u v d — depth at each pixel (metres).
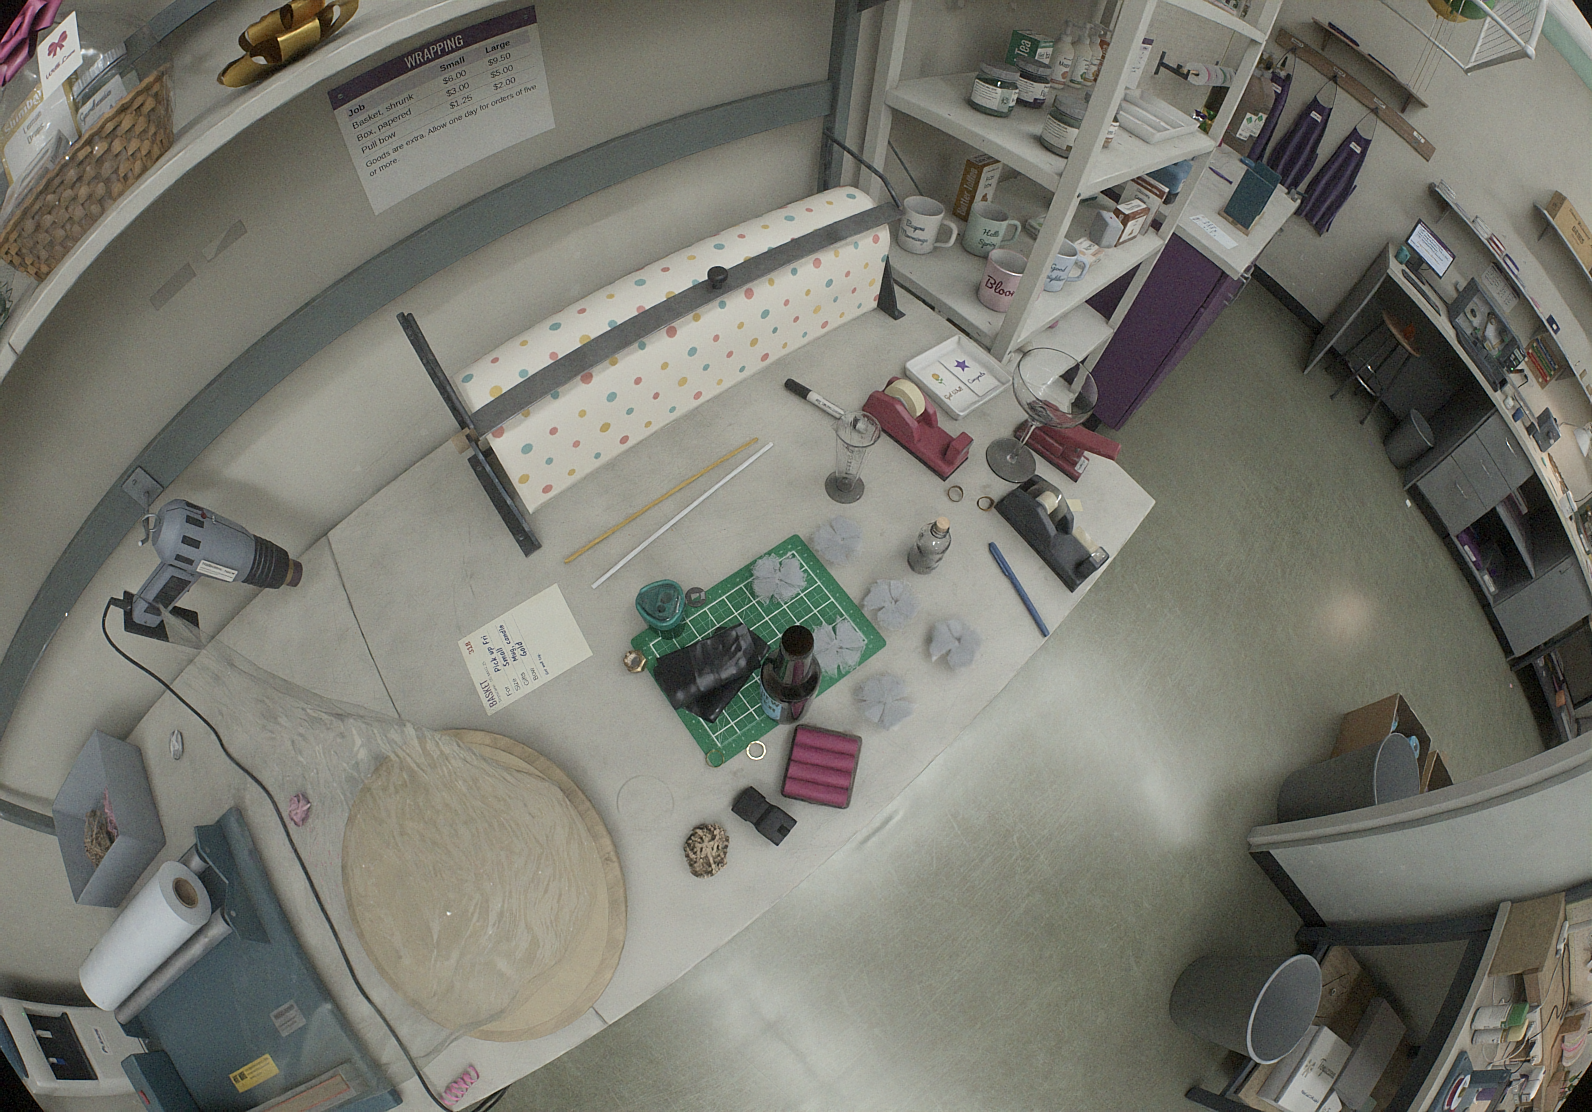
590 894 0.492
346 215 0.444
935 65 0.852
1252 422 2.160
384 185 0.454
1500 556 1.754
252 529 0.593
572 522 0.718
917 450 0.779
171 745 0.490
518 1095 0.952
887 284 0.876
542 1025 0.421
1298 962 0.882
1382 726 1.276
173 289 0.317
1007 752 1.488
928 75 0.866
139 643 0.480
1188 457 2.014
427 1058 0.398
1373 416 2.372
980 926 1.271
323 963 0.425
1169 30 1.100
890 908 1.291
